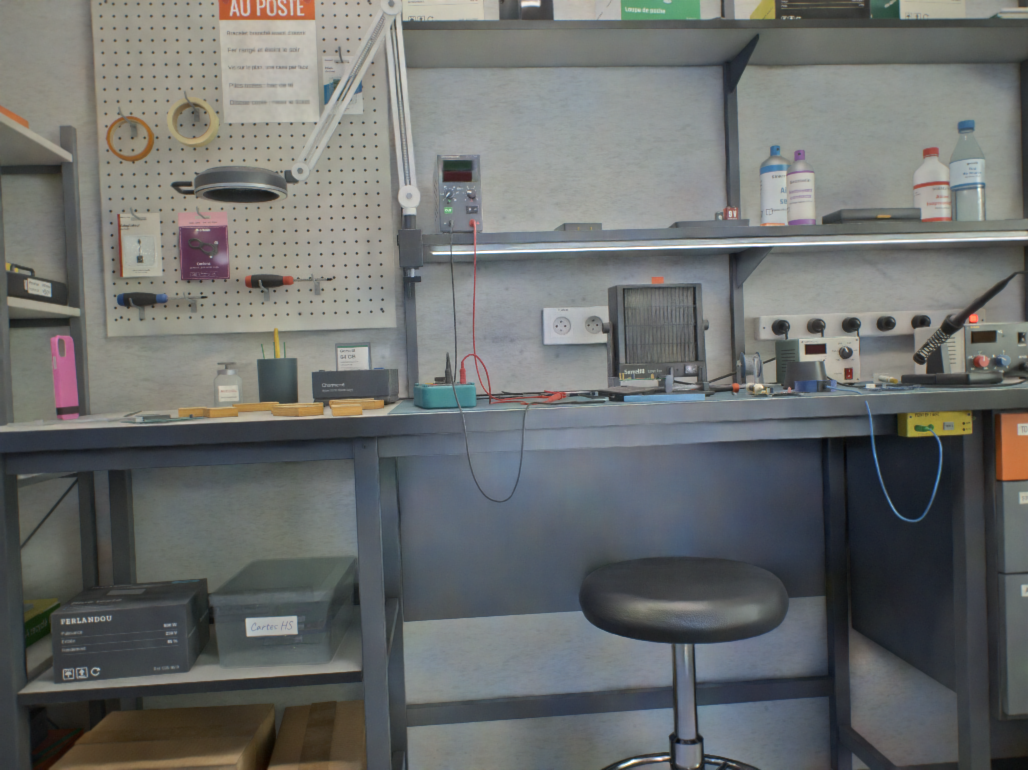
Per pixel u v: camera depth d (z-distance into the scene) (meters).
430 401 1.331
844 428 1.390
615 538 1.883
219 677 1.320
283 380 1.655
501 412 1.267
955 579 1.435
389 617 1.673
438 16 1.672
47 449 1.214
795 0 1.733
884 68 1.946
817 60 1.899
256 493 1.849
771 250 1.880
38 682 1.328
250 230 1.816
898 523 1.680
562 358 1.898
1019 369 1.712
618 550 1.884
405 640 1.883
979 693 1.412
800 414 1.306
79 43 1.797
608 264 1.902
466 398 1.342
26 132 1.571
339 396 1.642
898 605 1.693
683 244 1.653
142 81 1.790
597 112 1.893
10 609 1.281
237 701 1.855
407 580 1.846
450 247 1.538
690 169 1.913
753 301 1.932
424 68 1.859
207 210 1.807
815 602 1.960
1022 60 1.950
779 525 1.914
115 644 1.330
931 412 1.363
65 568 1.819
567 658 1.914
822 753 1.970
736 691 1.887
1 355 1.452
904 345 1.964
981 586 1.408
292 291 1.826
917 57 1.904
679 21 1.685
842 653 1.902
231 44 1.803
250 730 1.454
